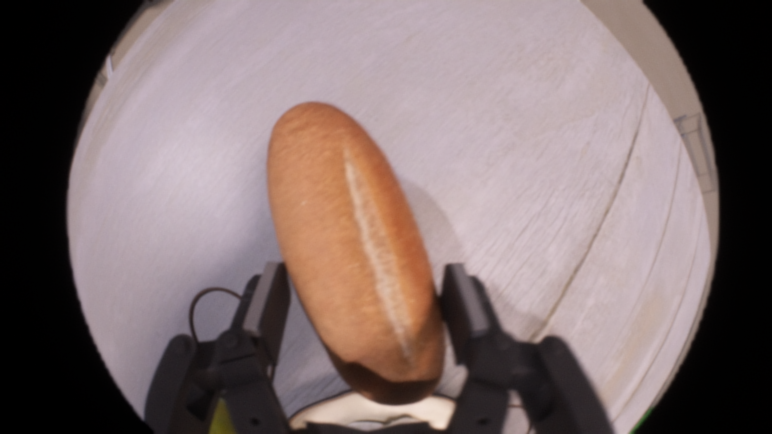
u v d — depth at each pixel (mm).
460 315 97
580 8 291
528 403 77
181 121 216
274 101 228
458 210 237
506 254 239
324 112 123
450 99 245
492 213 240
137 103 209
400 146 236
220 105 221
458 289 103
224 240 213
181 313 201
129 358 182
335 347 102
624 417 245
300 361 212
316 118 120
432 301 112
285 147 114
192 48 222
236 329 78
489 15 262
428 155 238
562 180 252
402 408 207
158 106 213
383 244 108
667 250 271
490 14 263
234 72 225
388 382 100
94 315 174
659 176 278
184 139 215
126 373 176
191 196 212
